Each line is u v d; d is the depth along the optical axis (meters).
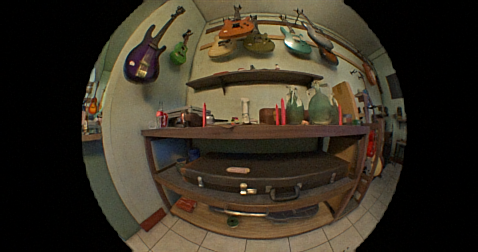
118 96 0.157
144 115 0.409
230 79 0.747
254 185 0.359
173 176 0.451
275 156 0.624
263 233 0.338
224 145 0.872
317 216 0.339
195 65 0.876
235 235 0.334
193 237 0.286
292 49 0.596
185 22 0.436
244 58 0.790
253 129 0.267
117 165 0.147
